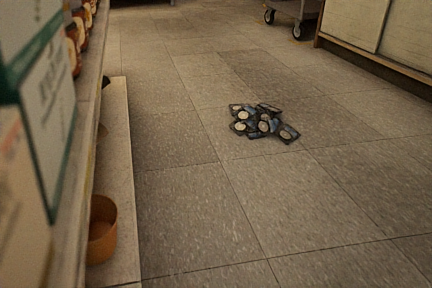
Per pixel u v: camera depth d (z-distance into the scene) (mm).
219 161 908
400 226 688
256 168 874
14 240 118
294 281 584
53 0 238
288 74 1466
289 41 1928
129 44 1985
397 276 590
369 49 1404
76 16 439
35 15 189
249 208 744
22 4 167
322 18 1717
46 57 204
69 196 207
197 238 674
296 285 578
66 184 218
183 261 626
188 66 1605
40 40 196
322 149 941
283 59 1648
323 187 798
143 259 633
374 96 1237
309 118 1104
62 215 193
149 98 1293
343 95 1253
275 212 731
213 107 1204
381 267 606
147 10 2943
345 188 793
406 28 1236
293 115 1127
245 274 598
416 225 690
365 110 1141
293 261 620
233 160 910
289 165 880
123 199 622
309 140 985
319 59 1629
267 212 731
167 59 1711
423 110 1129
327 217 713
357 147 944
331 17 1642
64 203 202
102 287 464
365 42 1424
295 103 1208
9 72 143
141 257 637
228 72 1515
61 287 153
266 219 713
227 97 1276
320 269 604
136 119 1143
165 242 667
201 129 1067
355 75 1428
